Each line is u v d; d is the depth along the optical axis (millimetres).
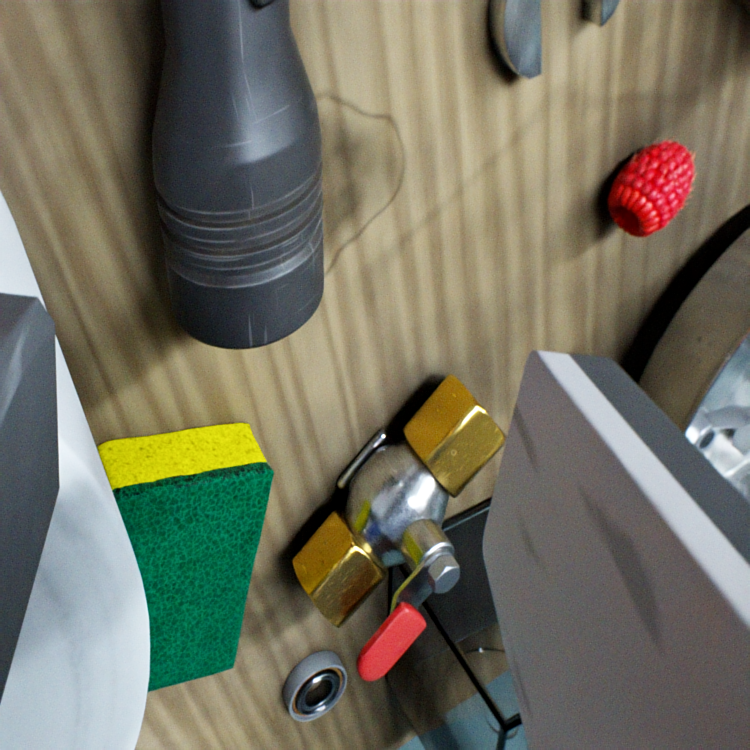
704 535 54
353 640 379
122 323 244
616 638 60
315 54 226
